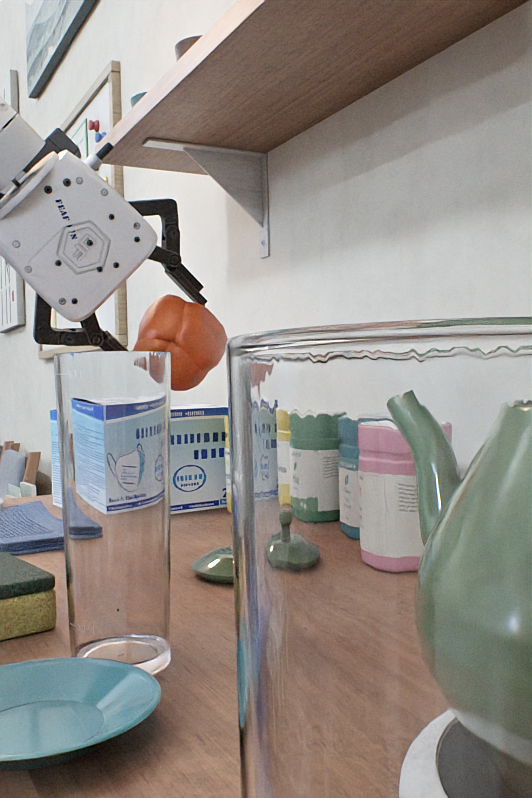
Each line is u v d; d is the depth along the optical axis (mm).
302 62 722
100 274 609
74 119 1804
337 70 743
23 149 561
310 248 919
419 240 741
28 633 451
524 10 618
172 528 774
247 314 1073
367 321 821
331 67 735
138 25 1435
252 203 1008
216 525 784
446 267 709
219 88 781
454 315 701
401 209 764
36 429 2386
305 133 921
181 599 520
